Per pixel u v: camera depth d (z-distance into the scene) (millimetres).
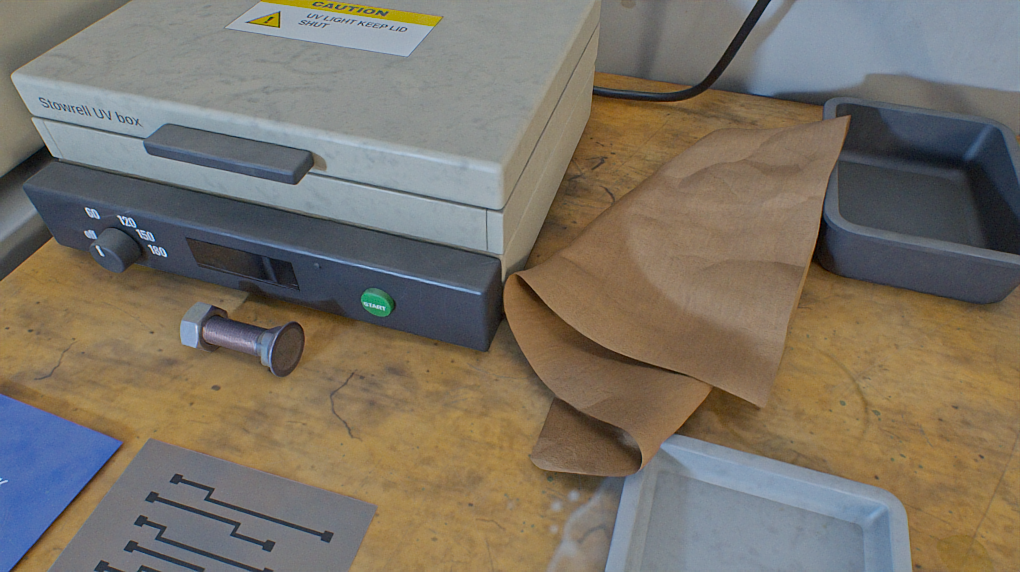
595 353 329
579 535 273
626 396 292
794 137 406
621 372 312
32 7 413
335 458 297
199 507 281
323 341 344
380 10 383
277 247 322
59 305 362
